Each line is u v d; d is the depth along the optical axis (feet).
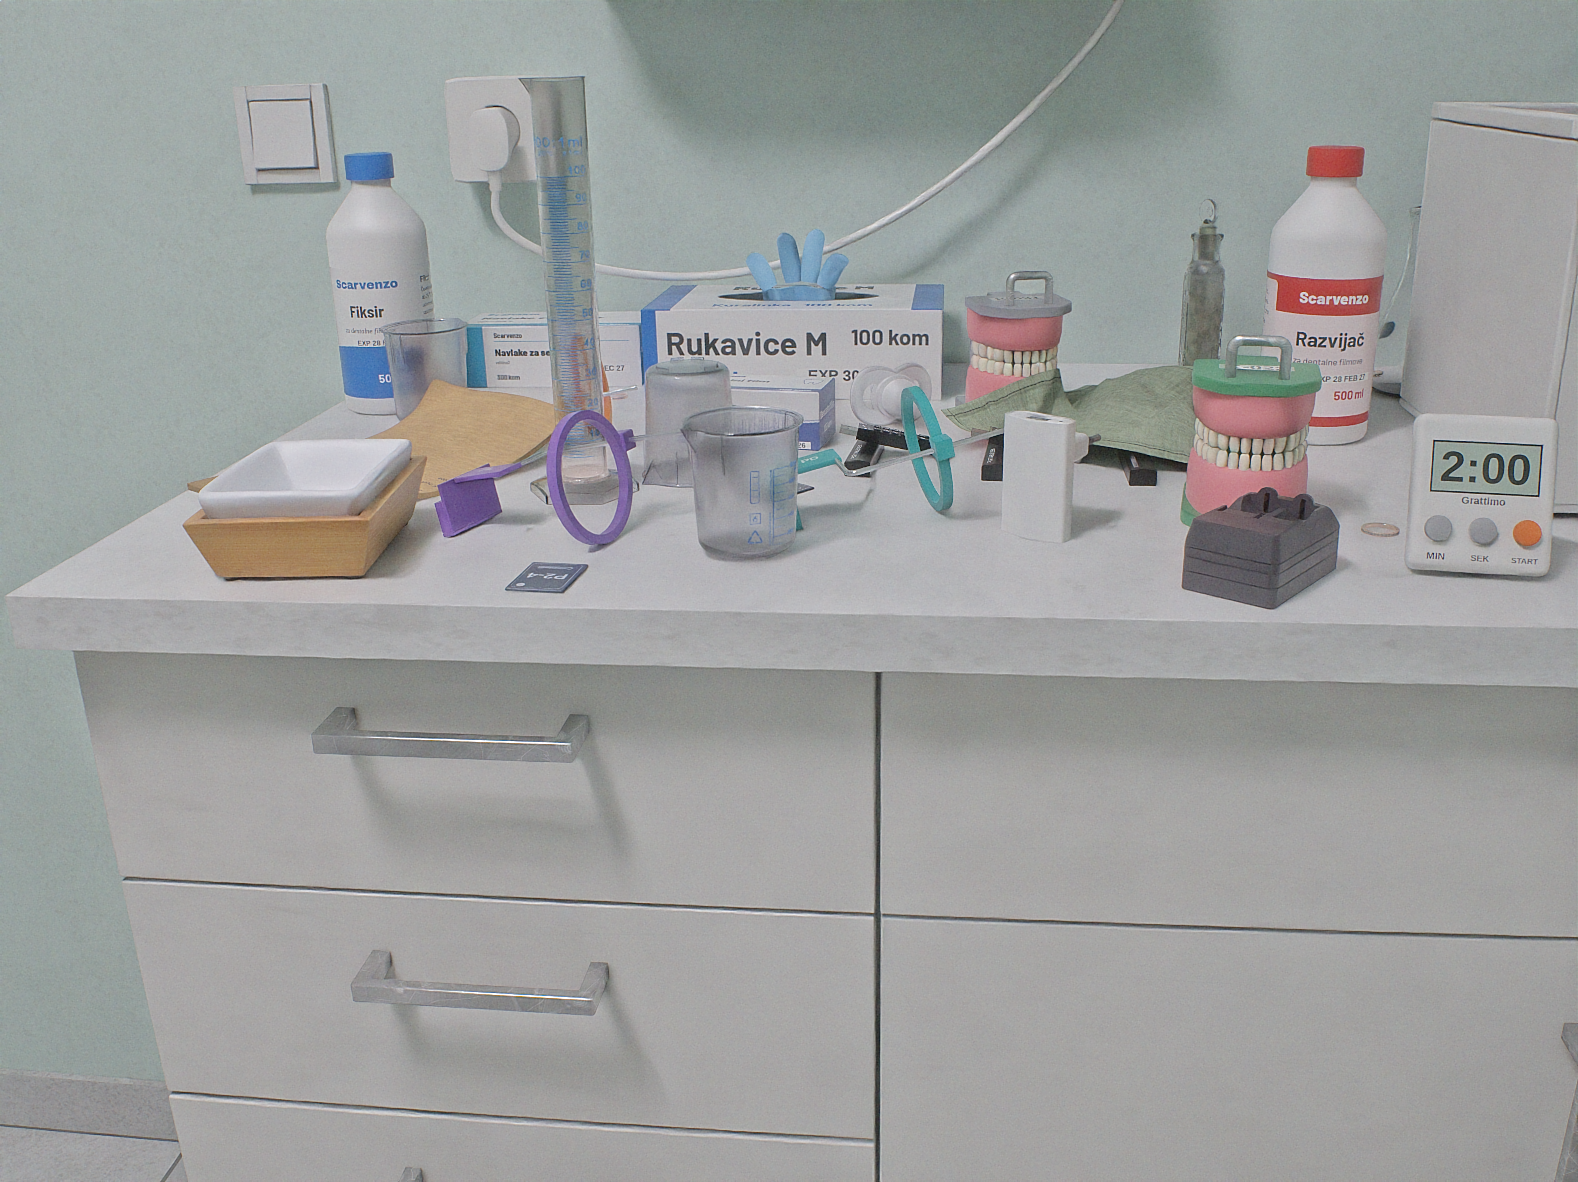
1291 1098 2.617
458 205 4.099
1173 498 2.823
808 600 2.336
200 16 3.991
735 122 3.939
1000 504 2.808
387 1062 2.813
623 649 2.342
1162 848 2.464
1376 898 2.453
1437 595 2.298
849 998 2.642
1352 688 2.328
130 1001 5.234
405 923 2.692
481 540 2.663
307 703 2.550
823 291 3.757
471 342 3.874
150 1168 5.278
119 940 5.142
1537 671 2.187
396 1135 2.871
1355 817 2.405
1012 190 3.921
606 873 2.604
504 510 2.838
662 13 3.861
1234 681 2.346
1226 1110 2.641
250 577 2.497
